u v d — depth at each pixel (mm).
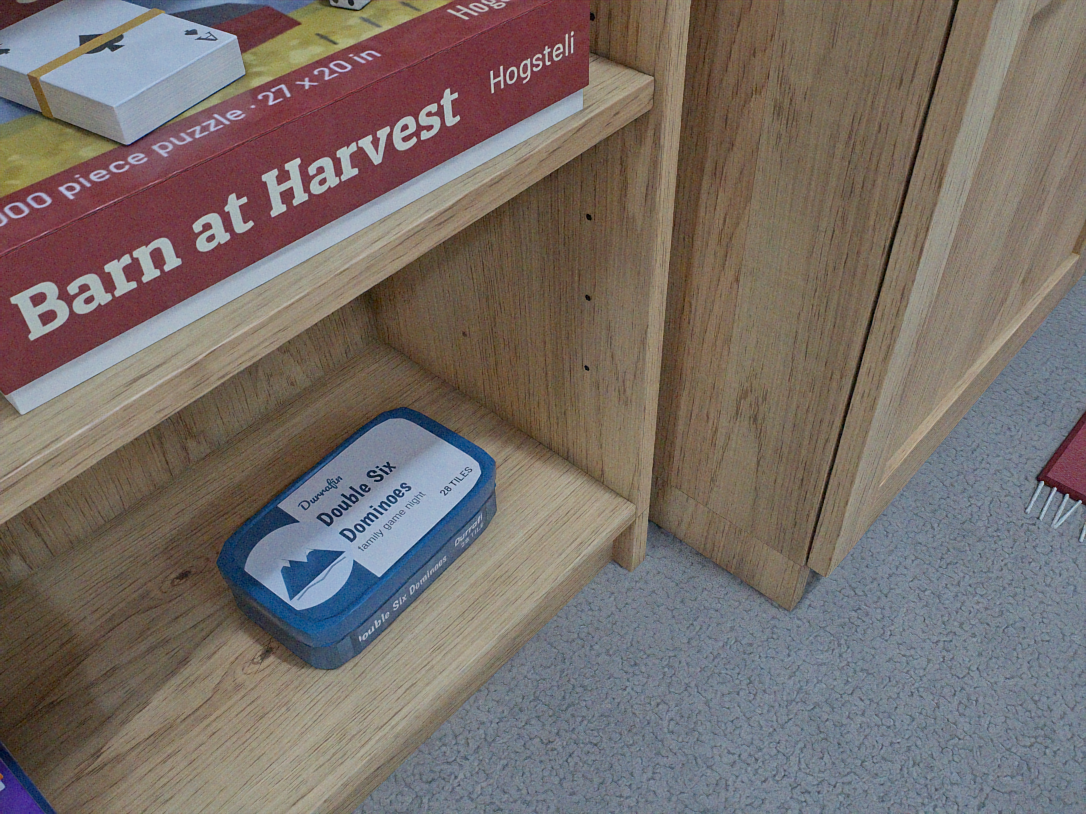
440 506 726
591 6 545
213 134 386
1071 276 959
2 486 356
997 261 733
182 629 717
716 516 815
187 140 384
